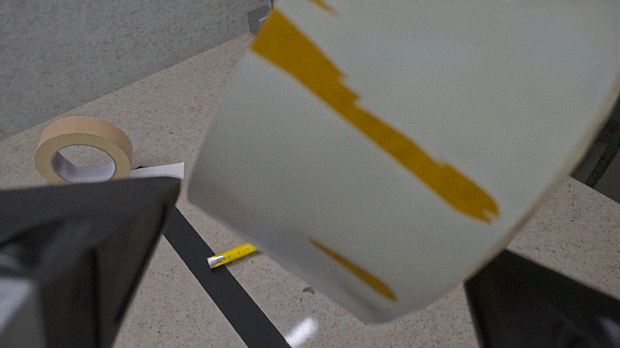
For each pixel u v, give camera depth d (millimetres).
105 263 69
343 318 408
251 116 81
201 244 469
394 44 75
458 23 76
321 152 81
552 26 79
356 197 83
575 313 78
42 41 788
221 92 650
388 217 84
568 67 78
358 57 75
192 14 948
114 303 78
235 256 449
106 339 78
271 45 75
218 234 477
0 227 63
